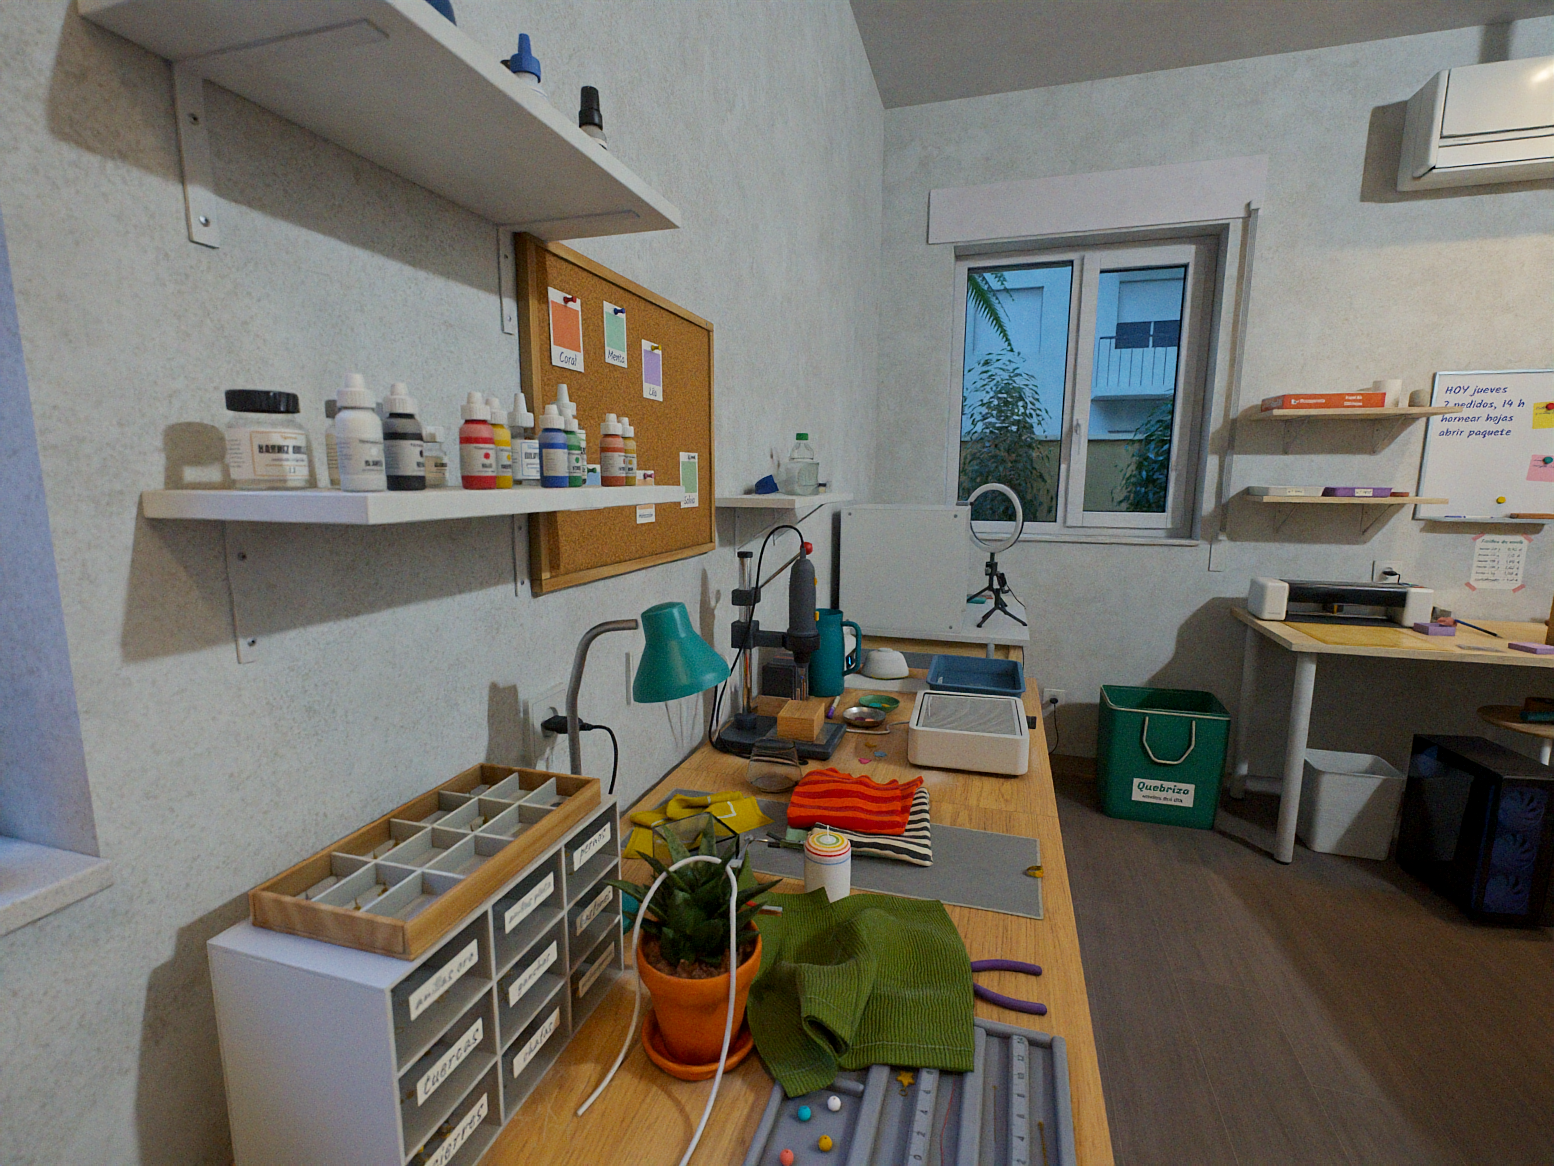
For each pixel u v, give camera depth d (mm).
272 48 463
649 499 765
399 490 502
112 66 454
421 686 726
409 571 704
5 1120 430
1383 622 2520
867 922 750
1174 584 2929
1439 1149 1386
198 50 471
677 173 1210
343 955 473
